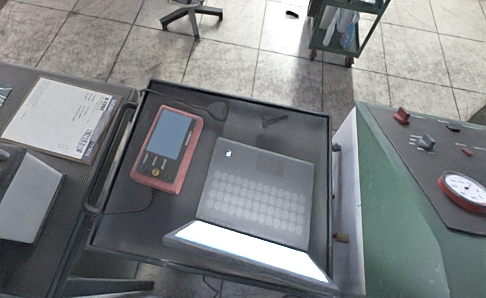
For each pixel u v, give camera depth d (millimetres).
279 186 631
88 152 719
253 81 1955
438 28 2365
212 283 1366
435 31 2345
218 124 720
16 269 593
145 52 2000
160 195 625
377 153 589
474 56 2242
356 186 680
